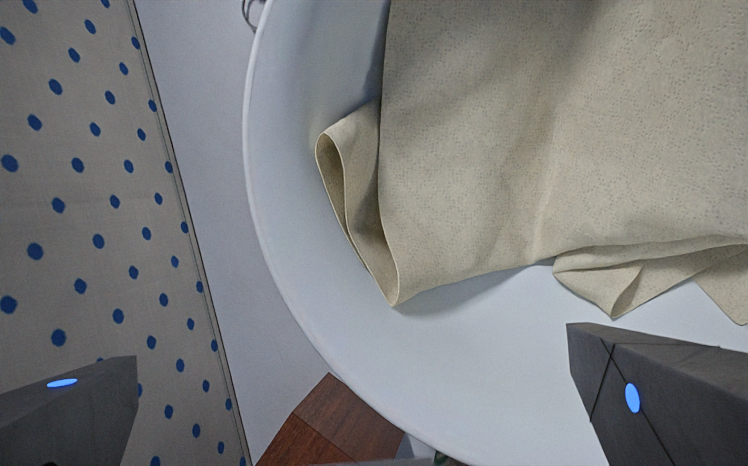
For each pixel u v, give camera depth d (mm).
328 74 241
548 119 287
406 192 271
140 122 343
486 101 270
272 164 229
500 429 225
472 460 220
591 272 279
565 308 285
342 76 249
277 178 230
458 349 257
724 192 228
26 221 252
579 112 277
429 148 275
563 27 273
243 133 225
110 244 297
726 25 216
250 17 350
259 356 371
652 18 241
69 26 305
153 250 329
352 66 253
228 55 355
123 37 346
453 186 279
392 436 339
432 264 262
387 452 321
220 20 354
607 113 264
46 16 292
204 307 365
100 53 323
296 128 234
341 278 241
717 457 79
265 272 364
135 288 308
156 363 311
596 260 275
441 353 249
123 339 291
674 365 90
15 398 97
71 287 267
